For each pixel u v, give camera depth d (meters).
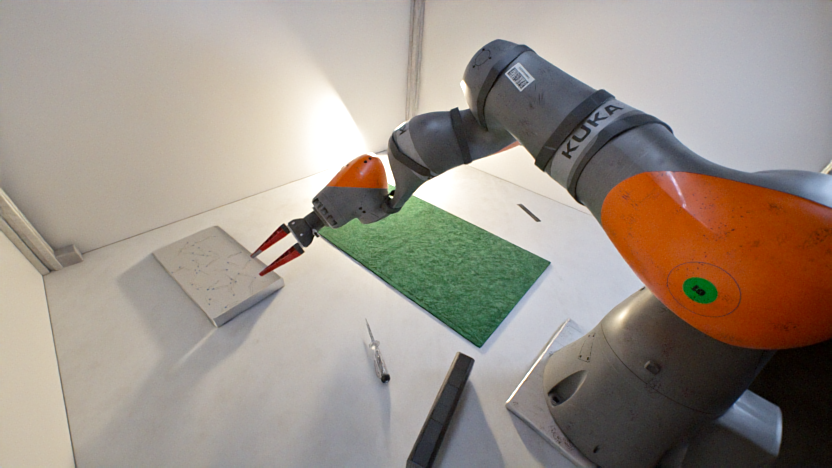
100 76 0.724
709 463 0.435
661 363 0.411
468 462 0.505
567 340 0.673
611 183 0.391
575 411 0.511
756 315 0.271
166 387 0.581
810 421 1.418
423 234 0.968
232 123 0.964
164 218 0.953
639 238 0.347
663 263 0.322
